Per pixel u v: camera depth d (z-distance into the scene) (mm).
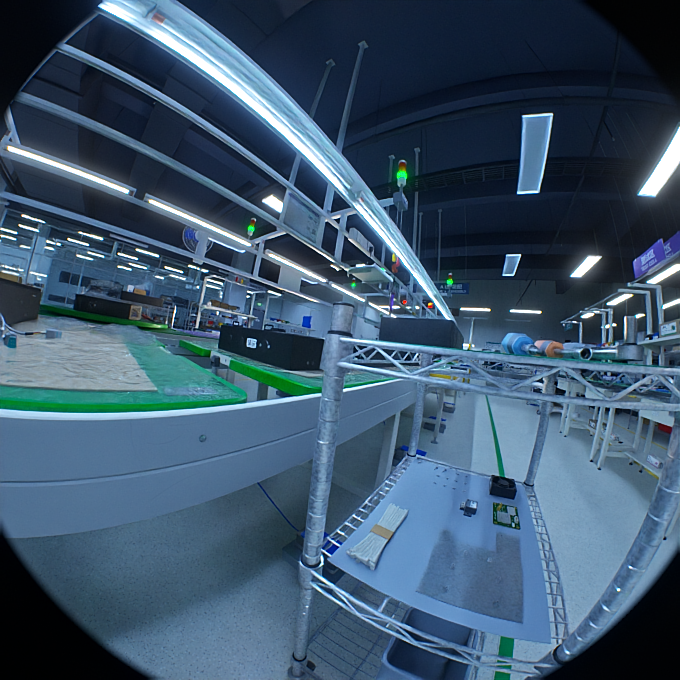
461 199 4851
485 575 185
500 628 100
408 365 1482
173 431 186
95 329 577
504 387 143
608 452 1122
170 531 586
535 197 3950
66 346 260
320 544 221
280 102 682
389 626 374
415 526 308
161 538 534
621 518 544
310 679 190
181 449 192
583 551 473
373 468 1470
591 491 900
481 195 4563
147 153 547
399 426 2464
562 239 5264
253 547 652
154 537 522
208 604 353
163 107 2242
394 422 839
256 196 4046
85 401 133
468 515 326
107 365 246
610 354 146
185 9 226
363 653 281
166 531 577
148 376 268
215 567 505
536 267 4959
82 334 417
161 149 3192
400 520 317
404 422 2630
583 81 1271
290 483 1164
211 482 217
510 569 184
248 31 1365
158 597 301
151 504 155
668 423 528
